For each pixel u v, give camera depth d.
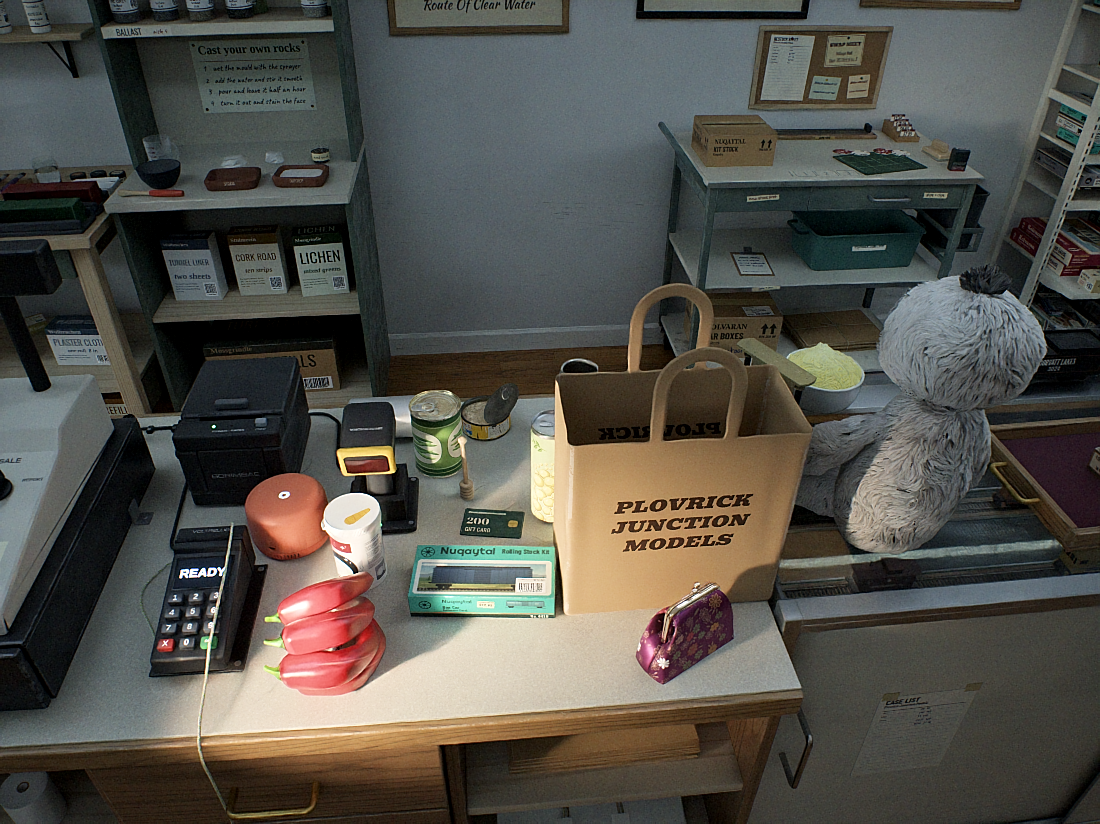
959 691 1.159
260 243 2.527
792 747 1.202
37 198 2.344
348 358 2.976
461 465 1.237
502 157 2.804
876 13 2.634
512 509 1.170
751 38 2.646
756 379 0.996
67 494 0.992
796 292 3.242
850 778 1.278
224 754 0.880
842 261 2.721
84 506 1.011
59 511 0.970
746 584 1.014
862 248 2.695
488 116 2.716
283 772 0.936
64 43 2.438
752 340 1.237
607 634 0.993
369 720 0.894
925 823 1.406
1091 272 2.785
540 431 1.067
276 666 0.949
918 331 0.879
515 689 0.928
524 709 0.907
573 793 1.097
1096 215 3.036
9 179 2.501
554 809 1.277
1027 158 2.953
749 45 2.659
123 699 0.908
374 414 1.050
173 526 1.127
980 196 2.649
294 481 1.100
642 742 1.125
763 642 0.984
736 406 0.845
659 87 2.714
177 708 0.901
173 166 2.365
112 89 2.310
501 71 2.634
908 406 0.951
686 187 2.934
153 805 0.954
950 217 2.699
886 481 0.974
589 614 1.017
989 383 0.872
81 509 1.007
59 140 2.616
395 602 1.030
